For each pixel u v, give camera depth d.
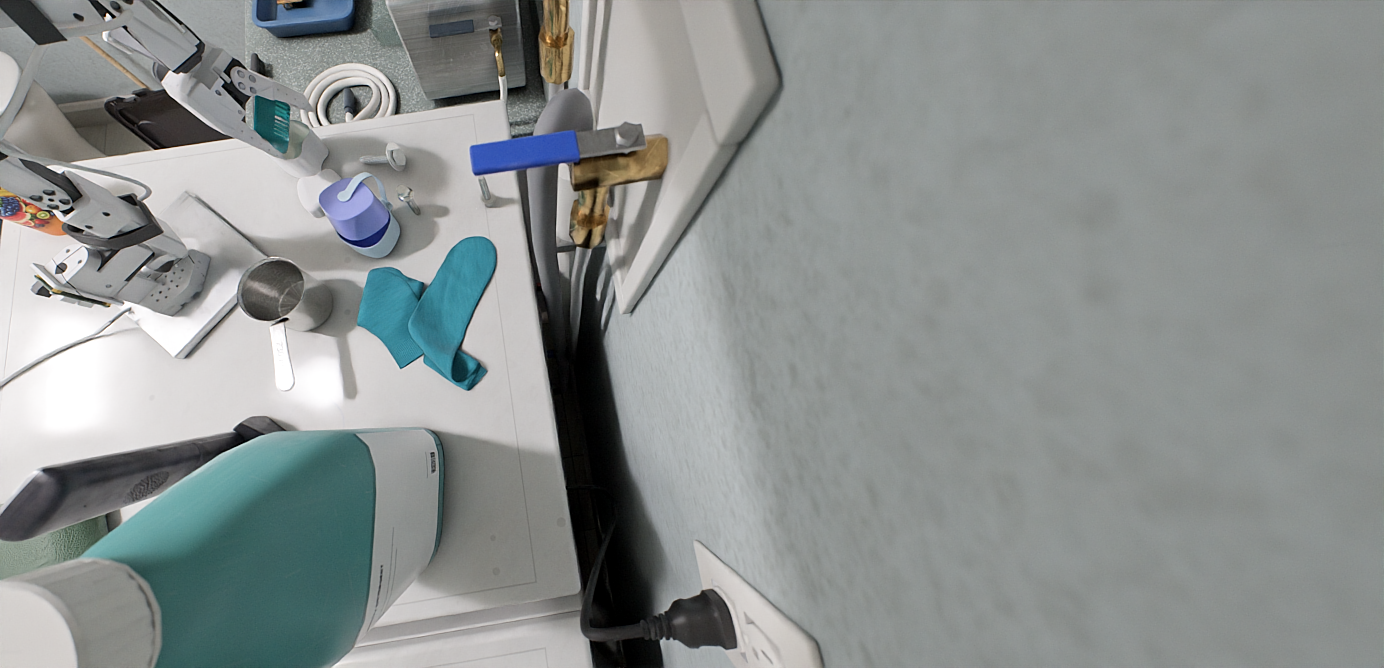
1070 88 0.052
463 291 0.401
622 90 0.242
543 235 0.304
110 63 1.388
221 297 0.396
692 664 0.306
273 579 0.161
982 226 0.064
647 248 0.218
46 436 0.382
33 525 0.197
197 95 0.294
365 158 0.425
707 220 0.162
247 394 0.387
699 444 0.213
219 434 0.324
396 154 0.409
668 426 0.268
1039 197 0.056
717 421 0.184
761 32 0.106
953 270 0.070
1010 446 0.065
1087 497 0.056
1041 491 0.062
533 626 0.348
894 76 0.075
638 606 0.579
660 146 0.183
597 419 0.756
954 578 0.078
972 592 0.075
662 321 0.245
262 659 0.156
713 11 0.115
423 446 0.322
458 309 0.397
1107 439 0.053
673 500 0.286
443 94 0.520
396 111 0.540
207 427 0.382
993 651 0.073
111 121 1.594
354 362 0.392
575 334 0.472
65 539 0.336
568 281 0.483
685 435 0.235
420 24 0.429
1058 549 0.061
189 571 0.135
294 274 0.392
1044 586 0.063
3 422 0.385
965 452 0.072
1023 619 0.067
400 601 0.350
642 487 0.399
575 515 1.289
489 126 0.441
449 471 0.370
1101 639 0.057
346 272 0.410
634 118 0.227
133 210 0.339
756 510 0.159
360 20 0.570
